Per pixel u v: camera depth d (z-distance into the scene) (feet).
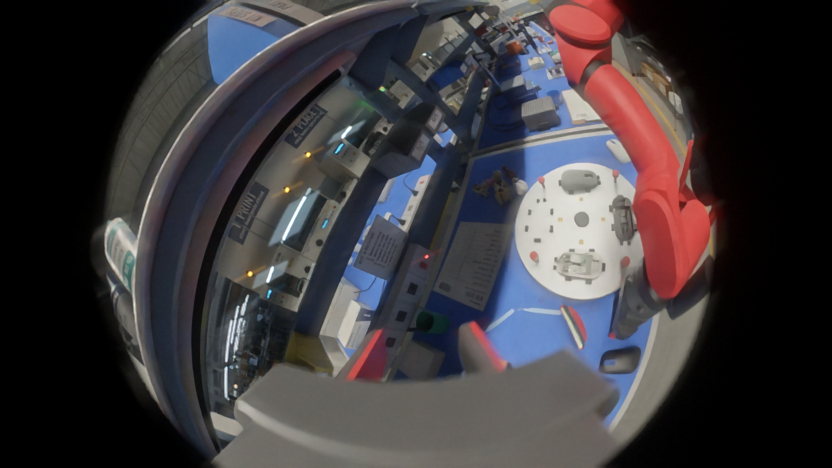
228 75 0.586
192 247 0.417
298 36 0.397
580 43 0.195
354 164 9.908
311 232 8.459
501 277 1.588
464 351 0.262
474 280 1.789
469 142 2.926
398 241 1.933
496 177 1.872
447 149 2.329
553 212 1.341
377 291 3.083
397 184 4.614
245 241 8.596
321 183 11.638
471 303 1.684
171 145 2.105
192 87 2.626
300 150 10.553
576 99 1.490
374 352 0.254
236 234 8.181
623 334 0.403
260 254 9.215
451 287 1.956
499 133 2.511
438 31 11.195
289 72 0.473
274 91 0.457
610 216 0.893
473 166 2.636
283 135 0.894
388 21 0.725
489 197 2.145
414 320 2.106
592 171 1.074
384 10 0.676
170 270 0.244
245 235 8.571
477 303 1.637
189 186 0.303
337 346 3.539
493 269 1.687
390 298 1.758
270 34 0.368
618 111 0.235
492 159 2.390
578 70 0.295
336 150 9.166
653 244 0.214
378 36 1.065
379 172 1.682
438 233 6.920
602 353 0.603
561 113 1.679
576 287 0.955
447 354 1.565
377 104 1.892
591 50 0.185
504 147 2.349
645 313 0.266
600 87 0.250
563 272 1.059
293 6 0.353
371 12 0.604
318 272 1.360
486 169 2.397
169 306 0.215
